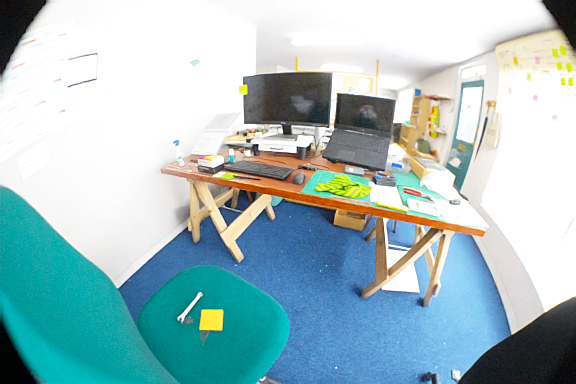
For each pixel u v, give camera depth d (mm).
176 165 1115
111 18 320
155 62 876
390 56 2597
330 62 3979
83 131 555
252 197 2247
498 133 1092
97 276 254
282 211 1992
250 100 1191
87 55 340
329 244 1553
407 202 708
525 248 605
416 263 1297
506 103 781
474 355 462
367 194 770
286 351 769
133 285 969
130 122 892
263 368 352
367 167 1043
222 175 940
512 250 789
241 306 530
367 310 984
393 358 664
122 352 134
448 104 2325
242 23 1528
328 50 2948
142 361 161
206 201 1134
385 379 560
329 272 1284
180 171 1007
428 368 537
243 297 566
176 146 1134
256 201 1610
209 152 1252
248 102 1203
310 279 1229
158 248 1340
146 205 1193
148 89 933
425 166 948
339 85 3624
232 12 1288
